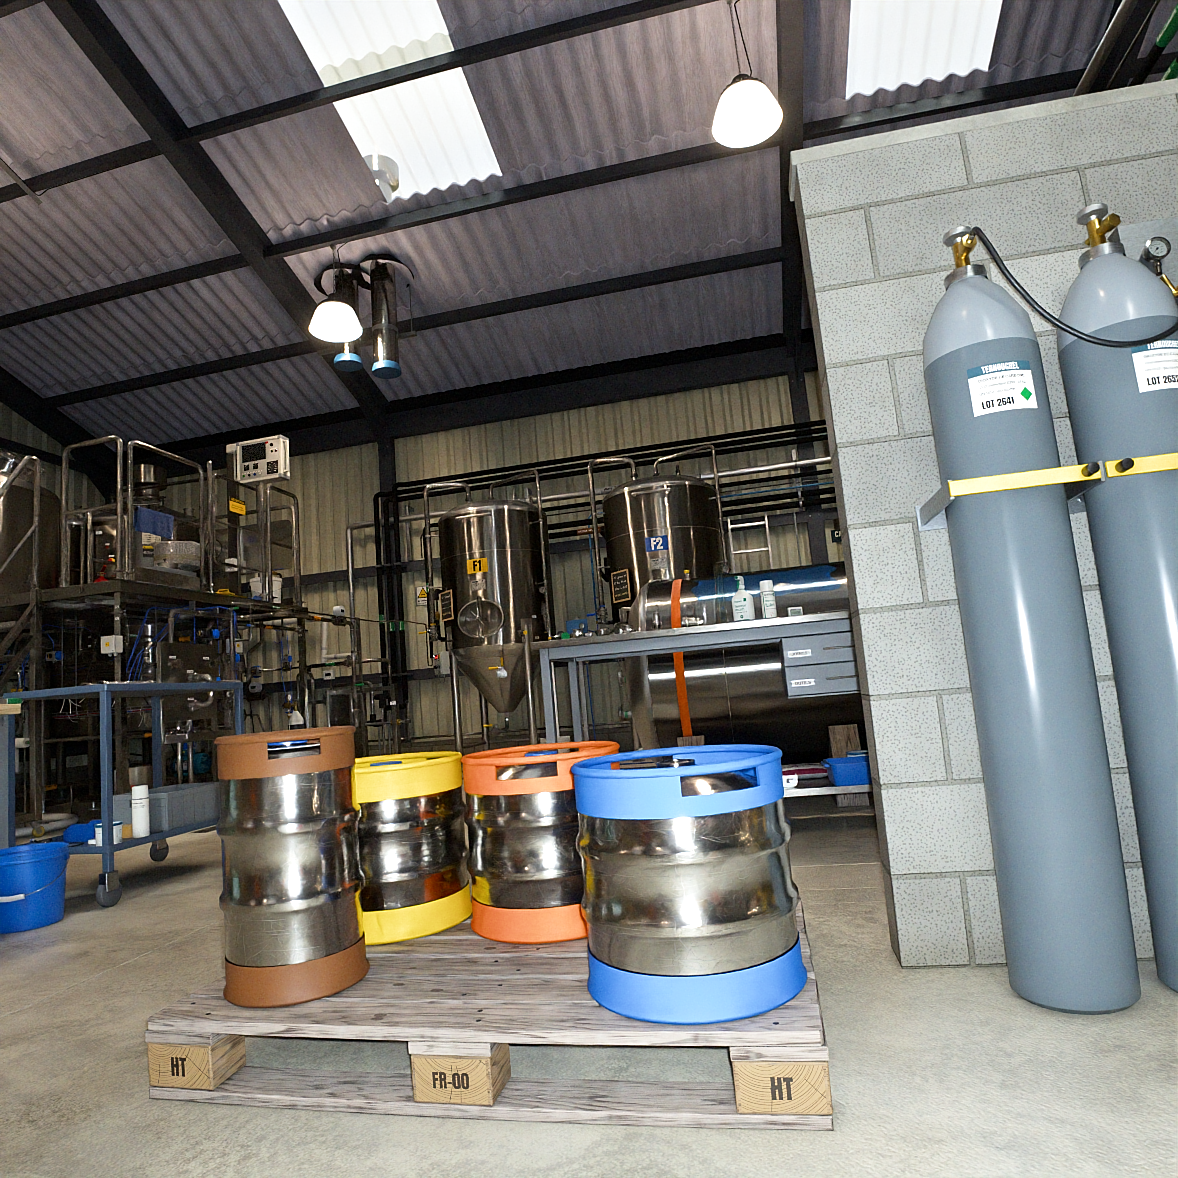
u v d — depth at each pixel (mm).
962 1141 1025
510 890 1641
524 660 7084
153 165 6208
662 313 7847
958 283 1600
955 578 1593
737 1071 1121
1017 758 1434
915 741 1696
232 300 7615
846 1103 1152
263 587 6528
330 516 9172
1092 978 1341
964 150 1813
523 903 1628
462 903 1830
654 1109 1149
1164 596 1395
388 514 8663
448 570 7311
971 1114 1086
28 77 5515
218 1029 1312
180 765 5161
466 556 7174
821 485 7901
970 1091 1147
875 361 1806
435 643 8652
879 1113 1116
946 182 1814
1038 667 1421
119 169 6251
